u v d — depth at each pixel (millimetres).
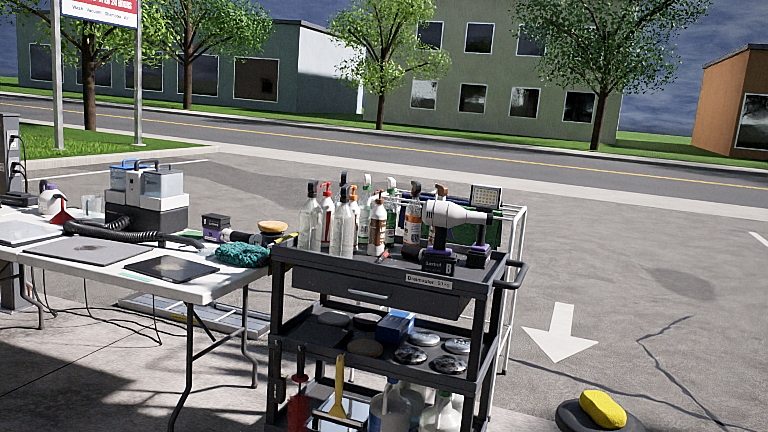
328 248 2263
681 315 4559
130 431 2477
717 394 3269
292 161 12380
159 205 2746
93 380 2864
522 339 3820
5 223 2734
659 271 5838
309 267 2083
